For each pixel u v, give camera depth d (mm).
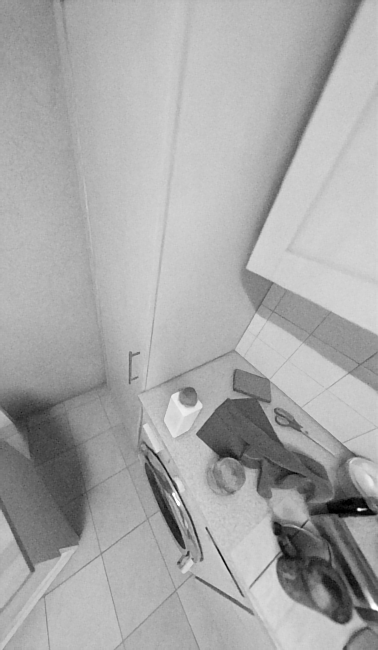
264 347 880
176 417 626
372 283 320
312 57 324
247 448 677
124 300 704
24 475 967
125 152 421
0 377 1226
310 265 385
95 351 1494
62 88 627
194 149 327
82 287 1103
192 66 262
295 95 350
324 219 354
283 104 350
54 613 933
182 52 250
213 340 844
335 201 335
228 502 580
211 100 296
